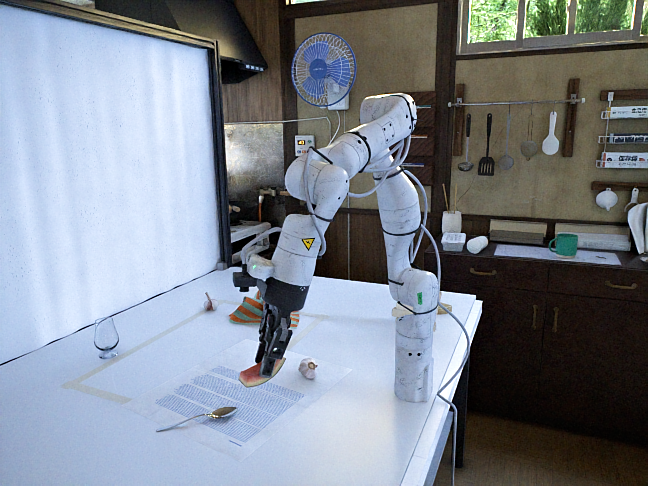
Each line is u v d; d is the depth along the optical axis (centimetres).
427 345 119.2
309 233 78.6
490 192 267.3
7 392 129.3
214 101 224.4
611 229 244.5
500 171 263.0
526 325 229.5
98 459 102.4
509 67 250.5
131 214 186.8
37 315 153.8
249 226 304.3
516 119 254.5
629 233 241.4
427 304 116.2
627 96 231.9
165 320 176.6
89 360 146.6
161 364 143.5
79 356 149.3
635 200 237.6
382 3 267.5
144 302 195.3
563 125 246.6
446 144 270.4
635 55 228.8
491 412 250.8
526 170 257.8
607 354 218.3
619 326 213.9
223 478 96.3
